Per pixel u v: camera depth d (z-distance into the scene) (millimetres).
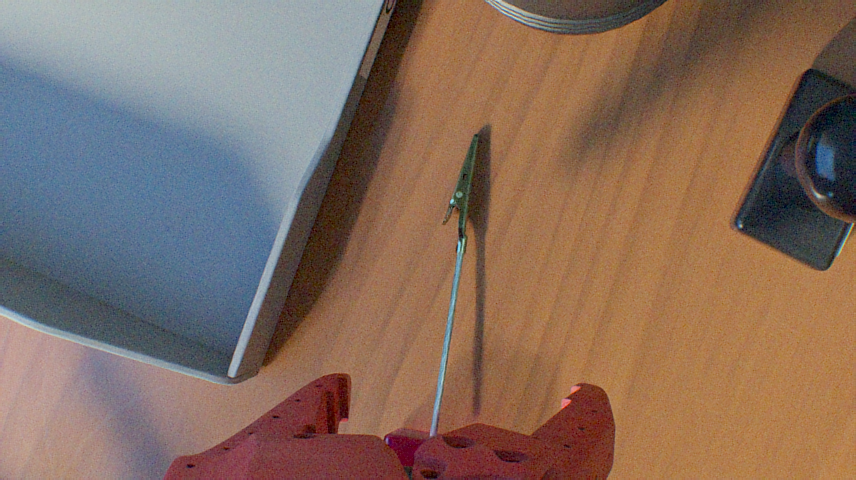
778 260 294
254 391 315
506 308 305
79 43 317
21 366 325
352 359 311
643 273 300
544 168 303
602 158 301
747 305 296
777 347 294
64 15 317
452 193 302
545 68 303
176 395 318
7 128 320
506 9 286
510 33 305
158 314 313
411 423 308
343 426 311
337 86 306
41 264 318
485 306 306
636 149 300
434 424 294
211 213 311
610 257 301
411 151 309
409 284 309
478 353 306
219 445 203
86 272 316
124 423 321
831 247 276
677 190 298
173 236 312
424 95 308
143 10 314
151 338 295
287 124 308
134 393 320
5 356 326
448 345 297
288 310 314
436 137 308
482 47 306
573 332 302
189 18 312
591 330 301
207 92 311
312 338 313
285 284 304
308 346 313
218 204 310
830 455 292
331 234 312
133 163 314
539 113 304
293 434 182
